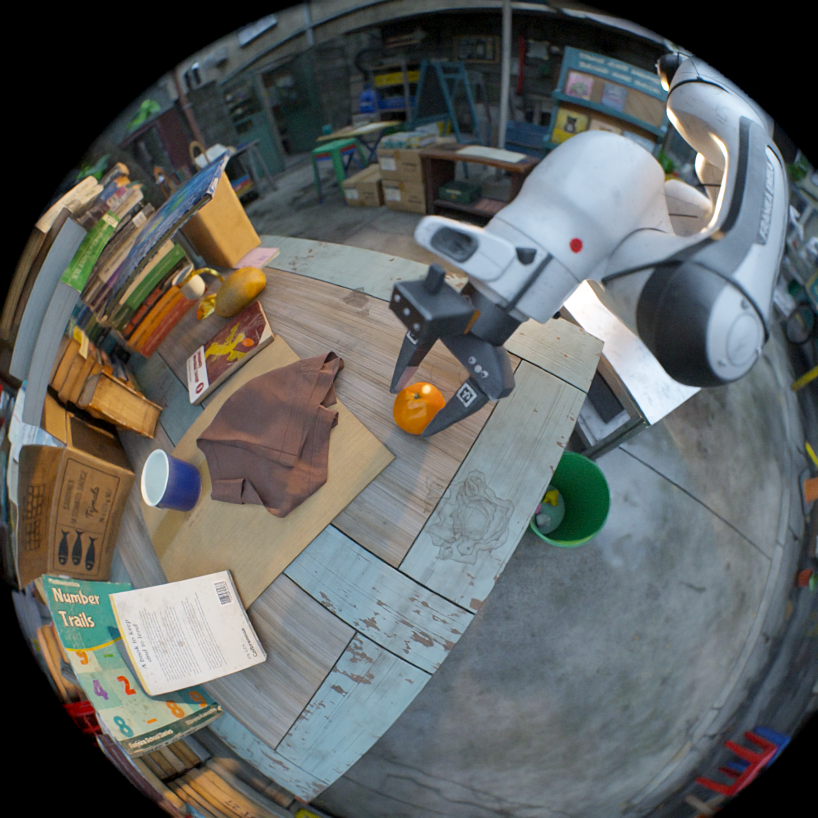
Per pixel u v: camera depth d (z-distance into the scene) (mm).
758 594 621
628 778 391
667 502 819
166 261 328
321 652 256
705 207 229
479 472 320
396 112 1986
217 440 326
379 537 300
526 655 696
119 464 300
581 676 651
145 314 358
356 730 218
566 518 800
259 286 411
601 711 586
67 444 165
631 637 678
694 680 553
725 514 777
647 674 614
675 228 319
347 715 226
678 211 284
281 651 254
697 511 796
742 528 745
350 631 266
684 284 96
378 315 399
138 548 288
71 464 172
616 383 557
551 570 780
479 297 199
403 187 1229
